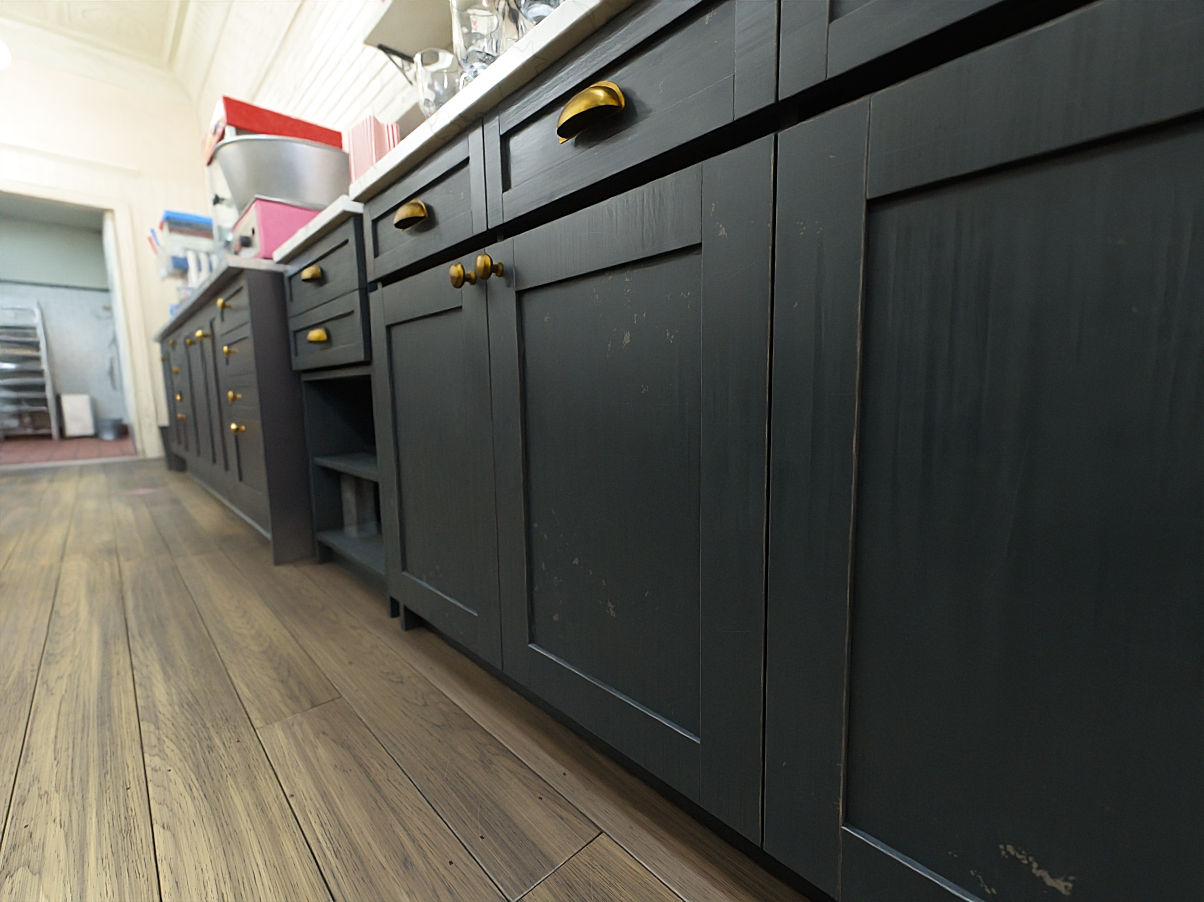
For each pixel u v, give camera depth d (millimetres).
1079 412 316
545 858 590
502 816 649
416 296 915
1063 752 337
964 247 348
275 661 1039
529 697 886
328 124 2447
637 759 616
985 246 340
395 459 1059
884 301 386
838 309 402
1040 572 336
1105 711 321
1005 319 336
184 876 580
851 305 395
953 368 359
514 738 793
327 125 2458
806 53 402
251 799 686
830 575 427
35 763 767
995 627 356
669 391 539
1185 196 279
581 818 643
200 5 3655
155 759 767
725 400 482
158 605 1333
